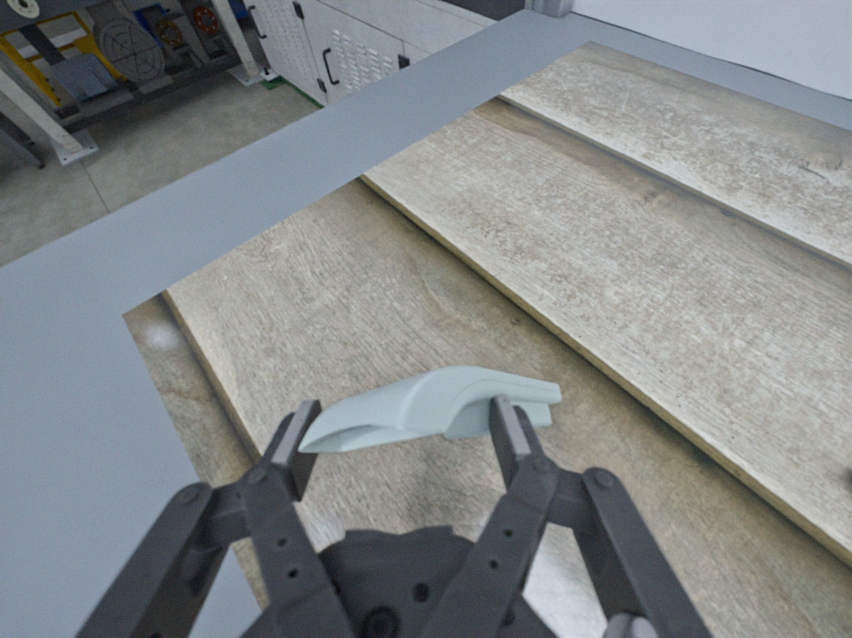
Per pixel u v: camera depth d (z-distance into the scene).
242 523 0.105
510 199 0.378
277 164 0.439
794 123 0.415
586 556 0.103
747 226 0.339
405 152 0.432
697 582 0.205
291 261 0.352
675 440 0.245
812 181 0.365
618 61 0.512
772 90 0.457
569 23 0.590
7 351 0.320
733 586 0.203
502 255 0.339
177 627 0.084
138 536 0.237
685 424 0.250
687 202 0.360
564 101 0.467
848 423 0.244
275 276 0.343
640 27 0.554
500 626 0.068
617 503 0.097
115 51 1.939
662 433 0.248
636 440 0.247
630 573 0.080
